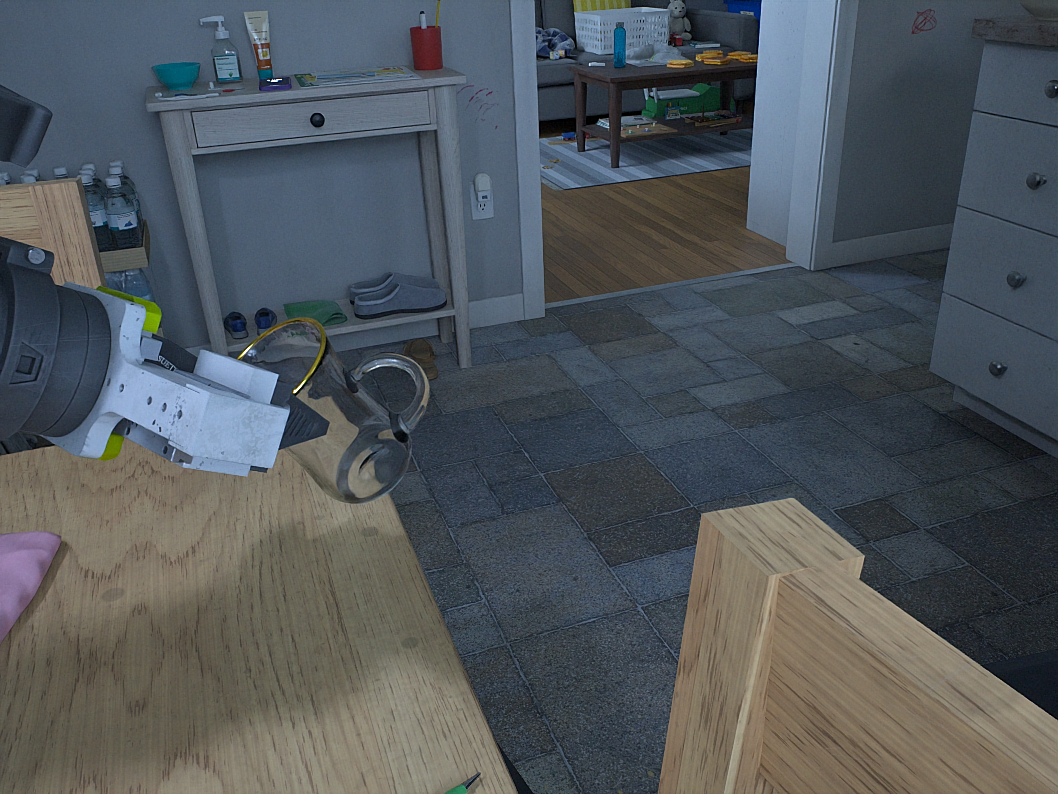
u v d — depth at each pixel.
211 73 2.389
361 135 2.310
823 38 2.994
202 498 0.680
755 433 2.262
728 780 0.288
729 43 5.801
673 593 1.733
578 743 1.422
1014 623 1.624
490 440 2.282
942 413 2.317
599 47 5.536
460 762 0.454
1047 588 1.704
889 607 0.245
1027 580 1.727
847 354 2.651
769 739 0.283
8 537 0.611
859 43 2.997
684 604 1.703
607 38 5.680
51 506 0.678
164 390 0.313
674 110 5.166
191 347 2.651
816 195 3.182
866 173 3.216
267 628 0.548
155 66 2.270
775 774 0.285
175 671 0.519
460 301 2.576
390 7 2.471
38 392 0.317
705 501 2.004
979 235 2.071
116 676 0.517
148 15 2.288
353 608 0.562
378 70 2.384
